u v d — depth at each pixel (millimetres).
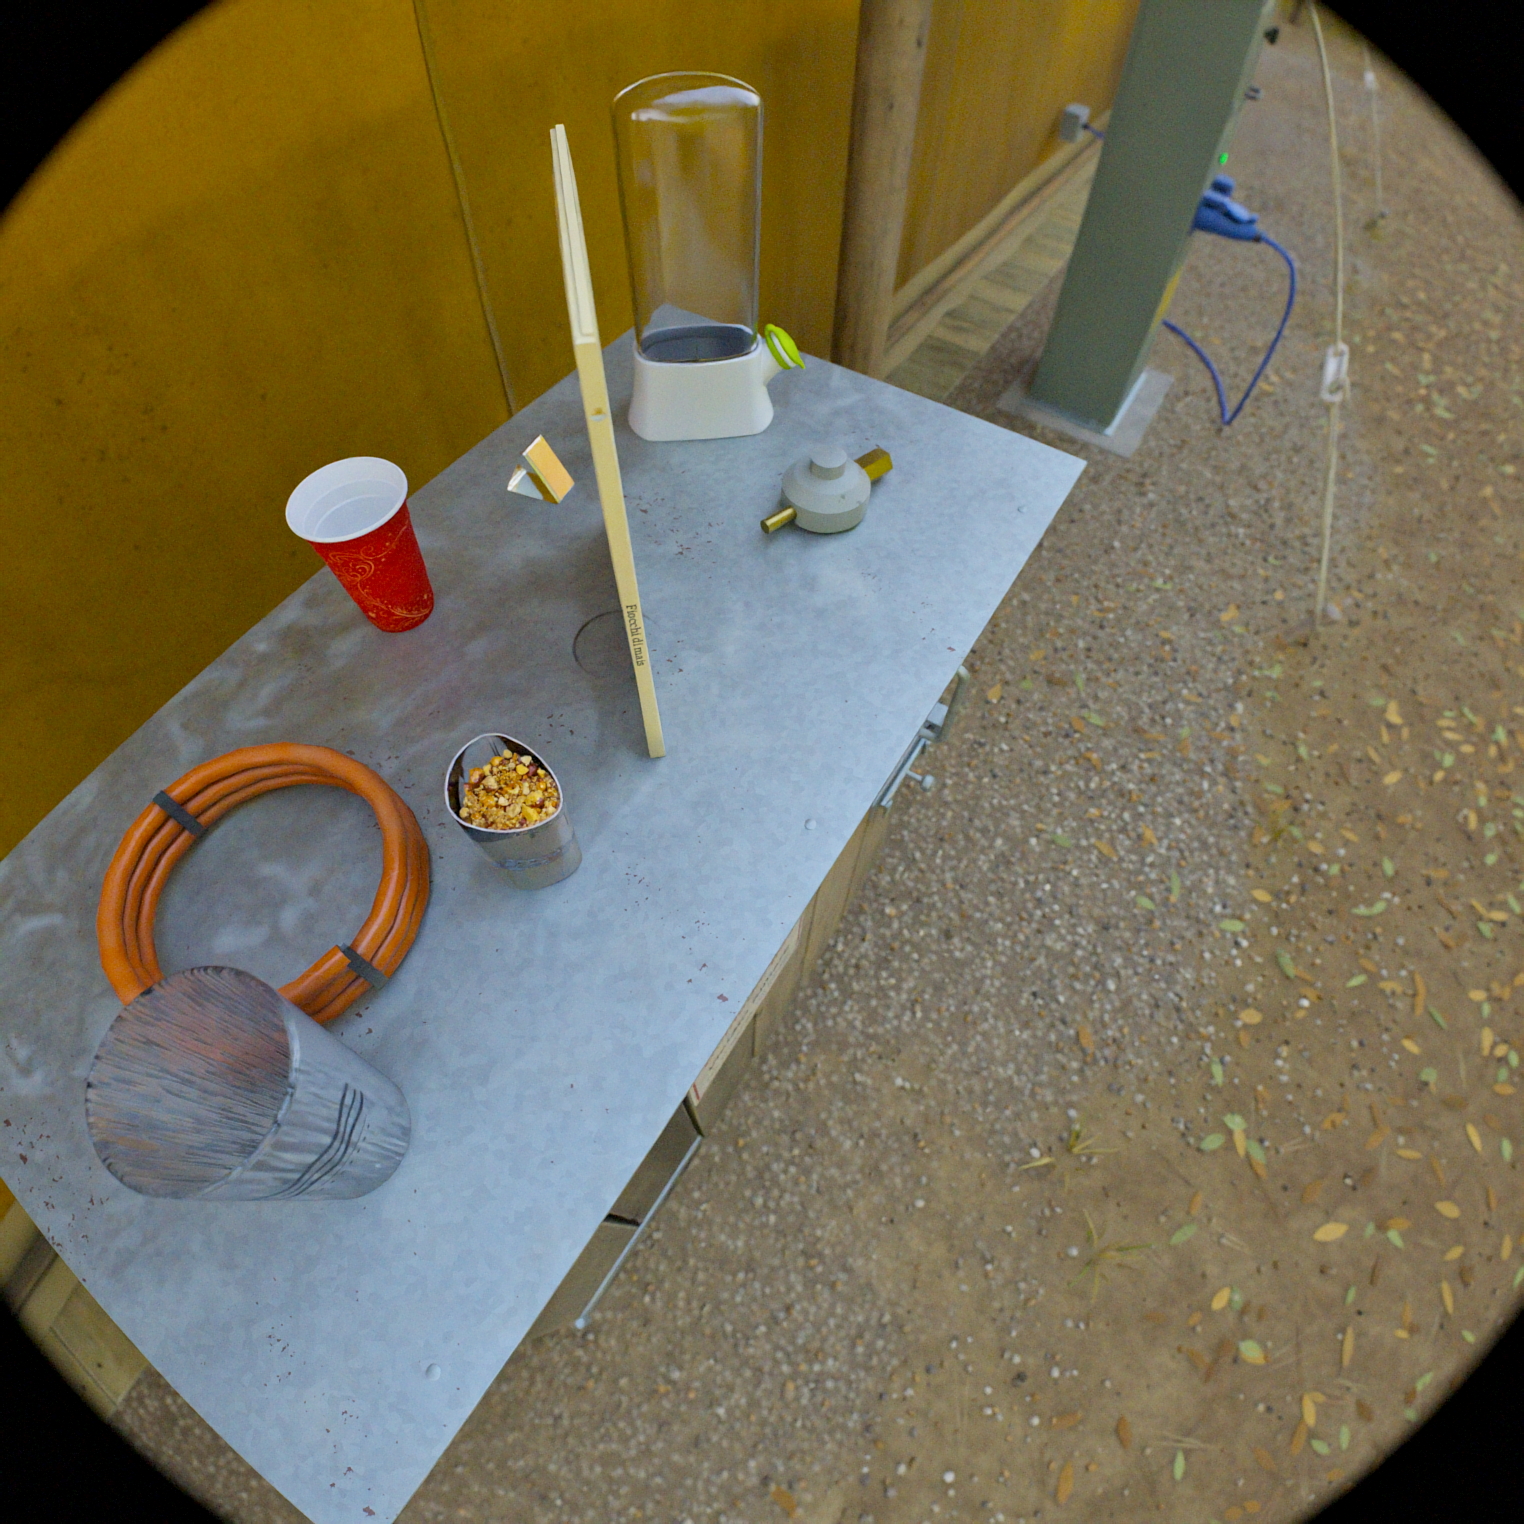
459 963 458
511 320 1040
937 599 612
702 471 685
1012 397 2012
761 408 703
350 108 705
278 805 509
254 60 599
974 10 1665
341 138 716
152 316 657
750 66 1170
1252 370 2143
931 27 1557
